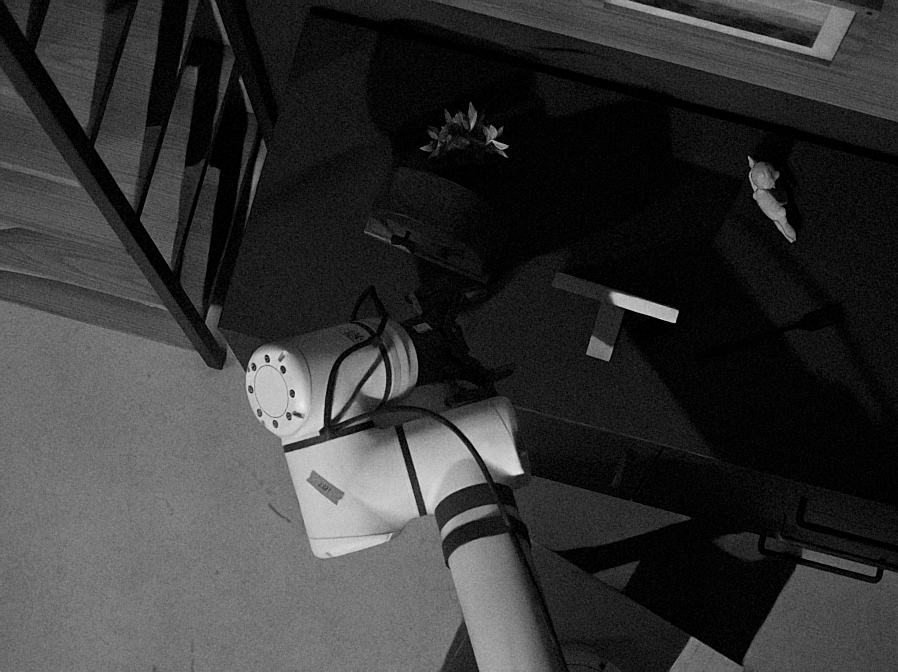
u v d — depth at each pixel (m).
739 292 2.956
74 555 3.703
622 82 3.010
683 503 3.427
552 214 2.974
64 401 3.745
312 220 2.974
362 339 2.534
